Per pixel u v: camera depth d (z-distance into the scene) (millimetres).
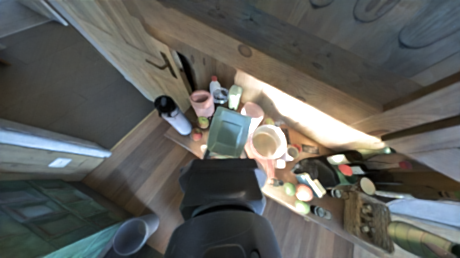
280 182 505
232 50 213
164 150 1394
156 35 318
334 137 627
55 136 942
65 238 642
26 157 793
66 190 937
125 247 908
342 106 202
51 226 669
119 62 905
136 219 1030
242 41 194
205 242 54
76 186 1068
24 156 778
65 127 1331
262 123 721
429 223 962
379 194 591
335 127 567
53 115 1362
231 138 177
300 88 212
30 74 1510
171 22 226
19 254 512
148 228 948
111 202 1116
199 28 208
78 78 1589
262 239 61
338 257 1239
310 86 200
